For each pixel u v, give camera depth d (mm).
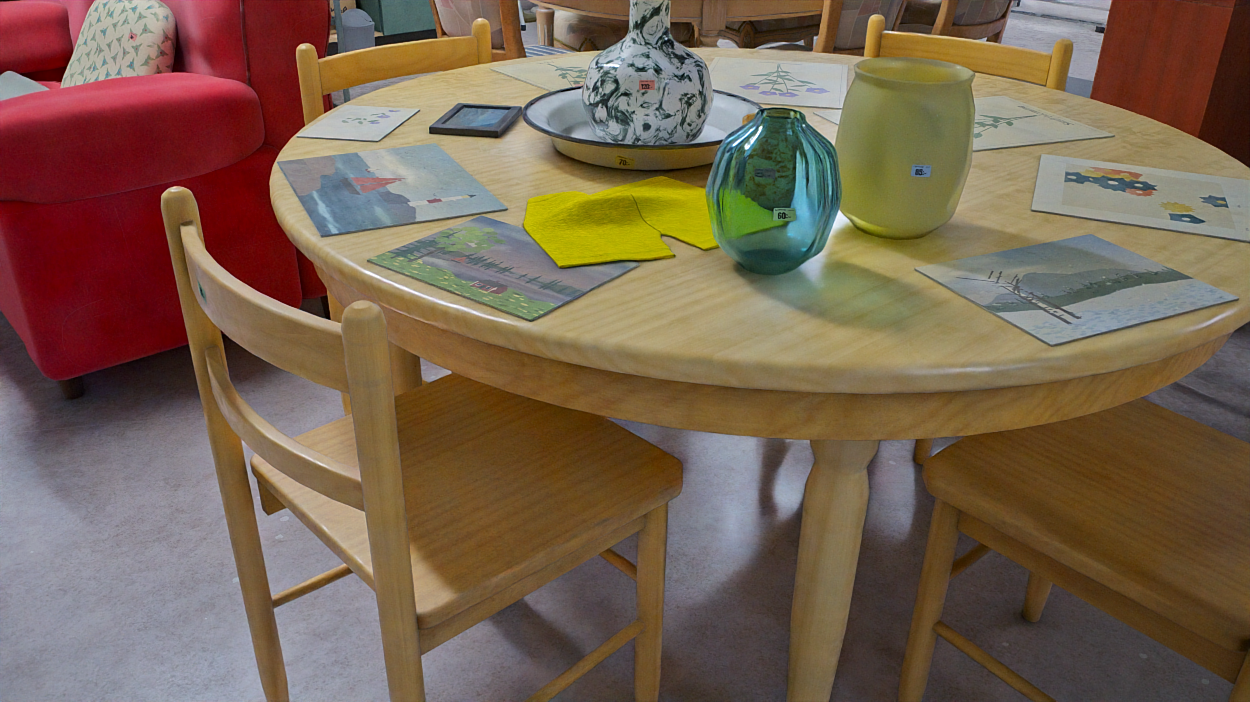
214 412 1215
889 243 1183
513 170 1403
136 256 2160
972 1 3222
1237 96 2500
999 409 1001
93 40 2424
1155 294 1060
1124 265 1129
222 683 1522
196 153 2149
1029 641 1630
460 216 1236
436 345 1105
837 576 1160
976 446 1333
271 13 2186
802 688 1254
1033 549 1213
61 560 1764
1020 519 1193
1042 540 1167
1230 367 2476
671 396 994
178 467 2022
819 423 986
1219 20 2302
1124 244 1195
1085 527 1182
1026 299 1043
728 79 1906
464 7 2772
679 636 1629
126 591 1697
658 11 1394
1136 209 1297
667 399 997
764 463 2072
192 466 2026
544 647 1602
